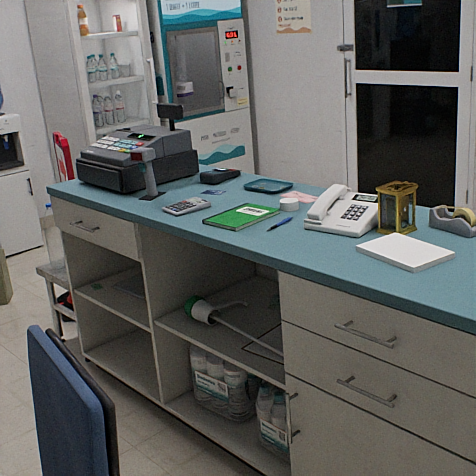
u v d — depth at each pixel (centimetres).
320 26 476.5
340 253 176.0
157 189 253.5
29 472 236.8
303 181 534.2
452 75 411.1
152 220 217.8
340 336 166.9
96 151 263.4
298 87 509.2
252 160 555.8
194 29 487.0
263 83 536.2
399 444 162.2
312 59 490.9
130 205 235.3
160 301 242.9
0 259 372.9
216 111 518.4
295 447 194.9
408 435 159.1
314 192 233.1
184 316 243.1
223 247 192.8
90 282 293.3
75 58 430.2
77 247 285.3
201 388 246.2
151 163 239.9
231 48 516.2
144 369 280.1
